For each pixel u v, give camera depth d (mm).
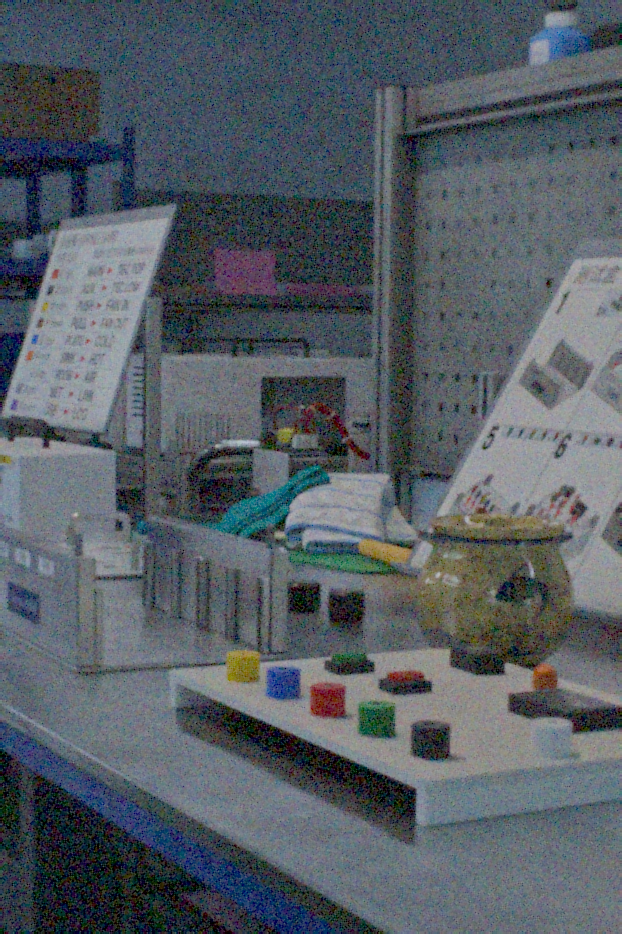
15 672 1088
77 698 1014
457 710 900
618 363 1388
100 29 9225
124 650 1146
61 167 6596
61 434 3596
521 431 1444
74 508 2244
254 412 3223
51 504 2229
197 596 1238
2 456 2256
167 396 3139
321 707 880
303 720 872
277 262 6893
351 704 911
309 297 6742
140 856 2806
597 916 645
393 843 735
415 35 10092
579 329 1458
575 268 1514
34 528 2221
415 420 2332
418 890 673
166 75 9413
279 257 6896
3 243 9020
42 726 945
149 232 2457
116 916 3348
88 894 2134
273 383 3694
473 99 2201
